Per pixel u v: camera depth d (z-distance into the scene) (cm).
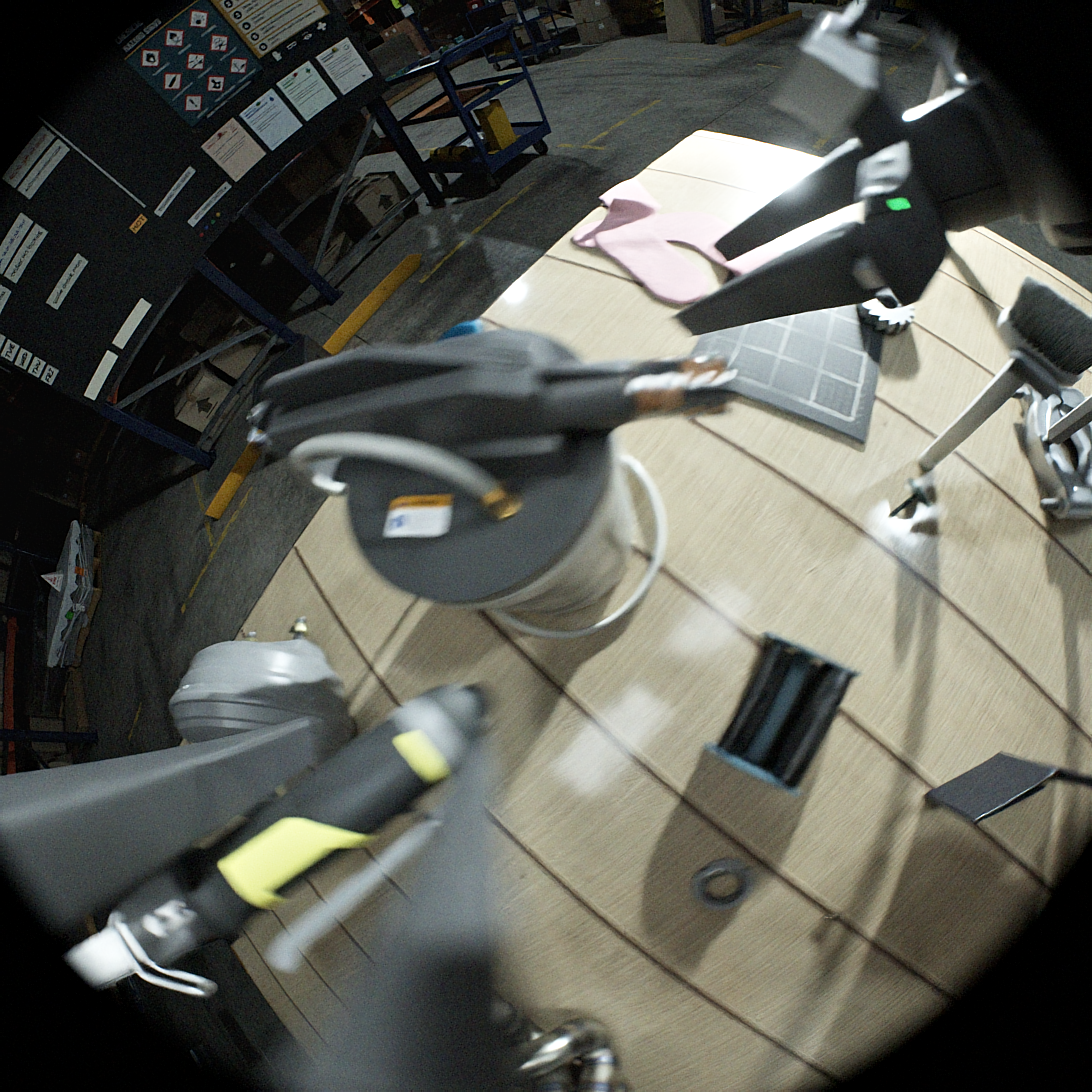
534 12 256.8
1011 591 23.7
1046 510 23.3
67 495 367.9
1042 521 23.4
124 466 324.6
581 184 178.1
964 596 26.1
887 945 17.3
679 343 44.9
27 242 69.4
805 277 12.8
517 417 17.1
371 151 199.5
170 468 251.4
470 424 18.0
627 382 15.6
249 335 196.1
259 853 7.8
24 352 91.9
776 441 37.6
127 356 139.7
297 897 38.8
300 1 79.7
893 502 31.5
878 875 21.0
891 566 30.0
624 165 173.7
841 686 26.1
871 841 22.7
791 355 39.2
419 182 208.8
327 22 95.4
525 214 182.9
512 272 168.4
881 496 32.1
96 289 108.4
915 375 33.3
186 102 85.0
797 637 31.8
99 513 333.1
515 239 177.2
